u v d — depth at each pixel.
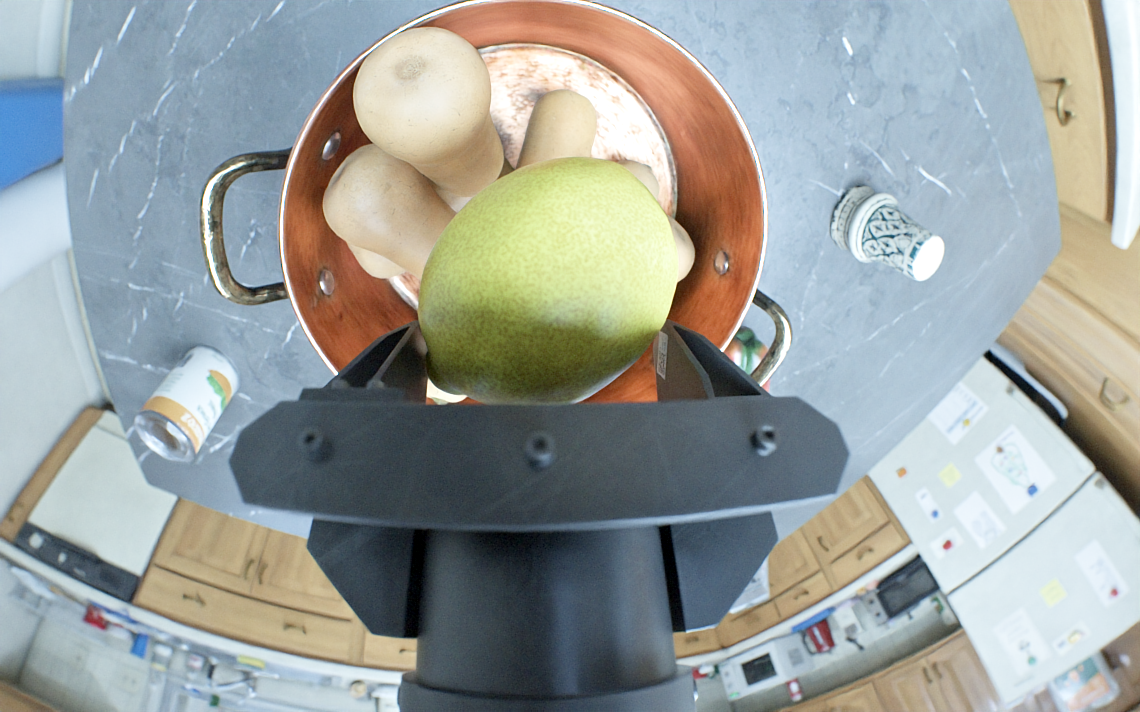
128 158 0.192
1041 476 0.754
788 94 0.263
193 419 0.276
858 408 0.576
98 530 0.777
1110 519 0.475
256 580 1.094
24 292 0.568
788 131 0.284
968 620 0.809
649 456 0.057
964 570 0.906
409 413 0.060
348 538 0.074
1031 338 0.743
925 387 0.589
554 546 0.062
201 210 0.127
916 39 0.219
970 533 0.940
